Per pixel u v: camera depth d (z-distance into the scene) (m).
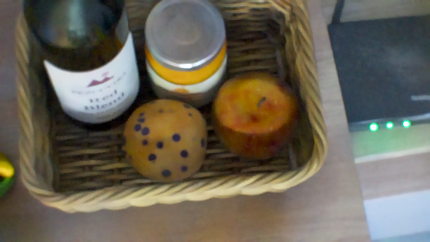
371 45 1.244
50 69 0.784
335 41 1.245
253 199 0.896
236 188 0.810
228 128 0.845
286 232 0.887
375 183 1.449
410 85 1.228
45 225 0.886
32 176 0.808
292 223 0.889
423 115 1.216
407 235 1.833
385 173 1.454
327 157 0.909
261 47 0.936
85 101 0.828
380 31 1.250
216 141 0.908
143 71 0.934
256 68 0.928
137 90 0.885
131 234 0.884
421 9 1.296
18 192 0.895
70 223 0.887
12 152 0.907
